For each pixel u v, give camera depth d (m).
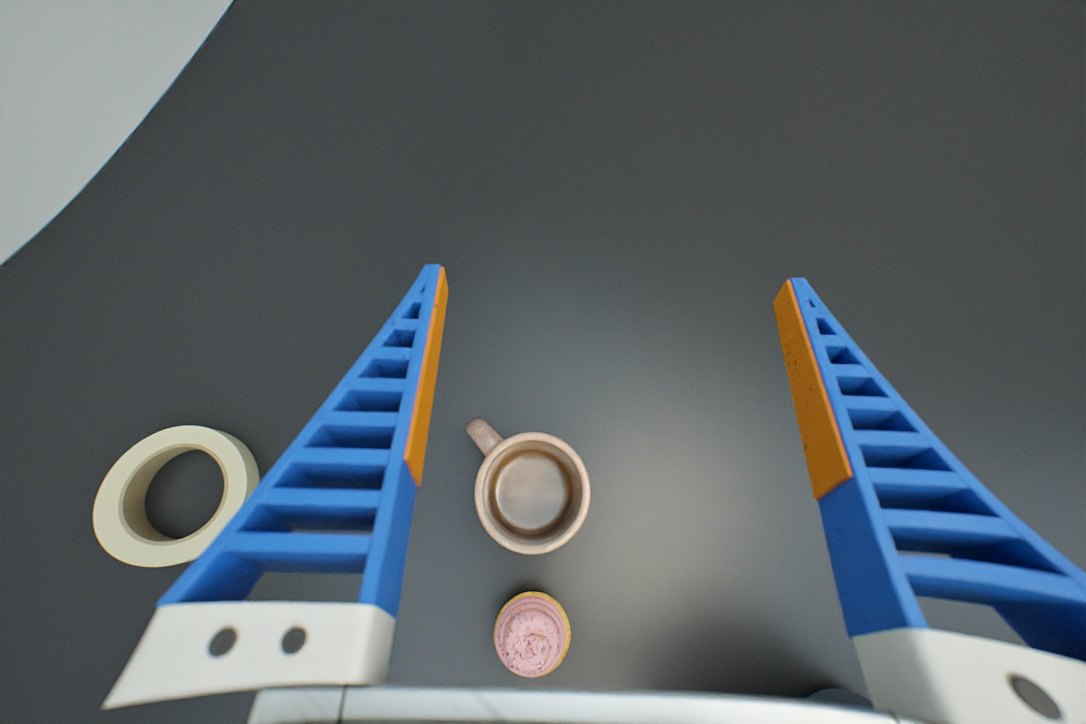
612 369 0.553
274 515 0.122
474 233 0.585
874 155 0.635
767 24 0.677
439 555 0.499
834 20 0.683
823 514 0.136
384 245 0.576
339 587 0.488
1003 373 0.572
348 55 0.636
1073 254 0.610
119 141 0.587
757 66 0.660
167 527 0.495
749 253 0.595
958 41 0.678
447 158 0.608
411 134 0.613
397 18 0.653
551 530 0.491
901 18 0.686
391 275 0.568
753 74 0.657
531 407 0.538
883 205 0.618
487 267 0.576
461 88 0.632
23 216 0.547
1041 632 0.124
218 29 0.635
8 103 0.514
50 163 0.547
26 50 0.513
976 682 0.103
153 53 0.587
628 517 0.516
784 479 0.532
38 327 0.537
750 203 0.611
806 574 0.510
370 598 0.105
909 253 0.604
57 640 0.473
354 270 0.567
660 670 0.483
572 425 0.536
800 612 0.502
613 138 0.625
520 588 0.495
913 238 0.609
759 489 0.529
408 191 0.594
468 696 0.103
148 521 0.495
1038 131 0.648
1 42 0.503
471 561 0.499
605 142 0.623
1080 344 0.583
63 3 0.523
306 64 0.630
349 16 0.651
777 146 0.632
